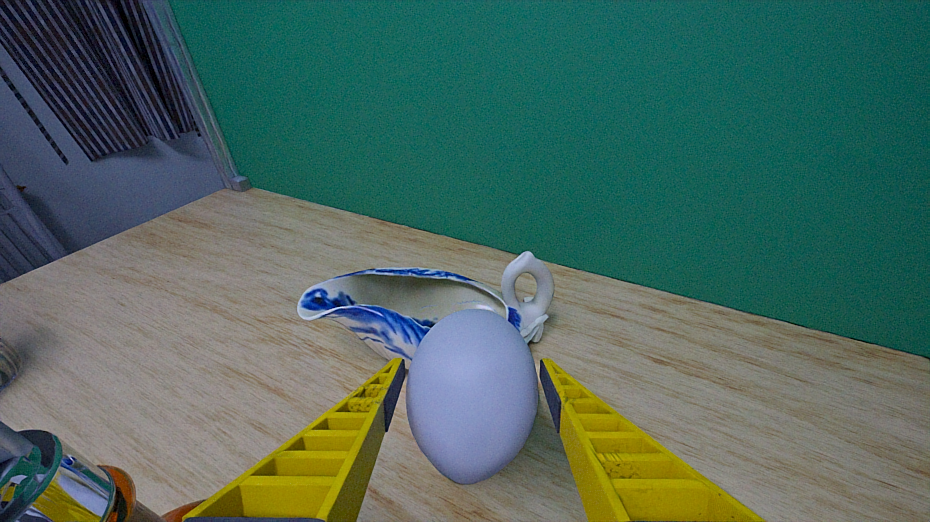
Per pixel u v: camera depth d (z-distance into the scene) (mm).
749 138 260
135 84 1128
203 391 276
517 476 222
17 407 269
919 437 235
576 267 383
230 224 478
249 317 338
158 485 223
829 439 236
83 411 265
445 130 365
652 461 103
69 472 76
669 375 277
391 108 379
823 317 302
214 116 513
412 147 394
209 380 284
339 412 127
